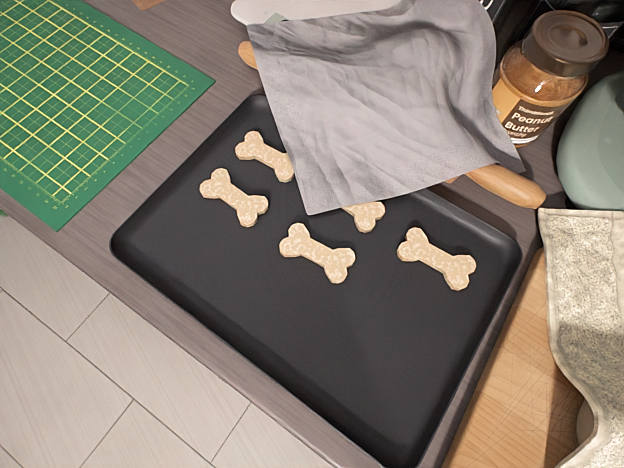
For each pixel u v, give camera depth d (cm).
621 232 34.4
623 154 36.9
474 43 40.2
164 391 114.9
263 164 39.9
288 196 38.4
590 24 32.9
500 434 29.0
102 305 124.8
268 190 38.7
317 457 108.6
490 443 28.8
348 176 38.3
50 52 45.7
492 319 32.6
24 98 42.9
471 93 40.6
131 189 38.9
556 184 39.6
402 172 37.4
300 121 39.8
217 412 112.8
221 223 37.2
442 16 41.8
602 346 30.8
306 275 35.2
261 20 46.0
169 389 115.1
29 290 126.5
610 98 39.7
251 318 33.6
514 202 36.3
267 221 37.3
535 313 32.6
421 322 33.7
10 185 38.6
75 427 111.0
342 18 46.2
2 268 129.3
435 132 35.8
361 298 34.4
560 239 35.0
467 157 35.2
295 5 47.1
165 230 36.8
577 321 31.9
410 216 37.7
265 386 31.8
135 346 119.9
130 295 34.6
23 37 46.5
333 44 44.0
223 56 46.1
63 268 129.5
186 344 33.0
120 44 46.3
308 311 33.9
